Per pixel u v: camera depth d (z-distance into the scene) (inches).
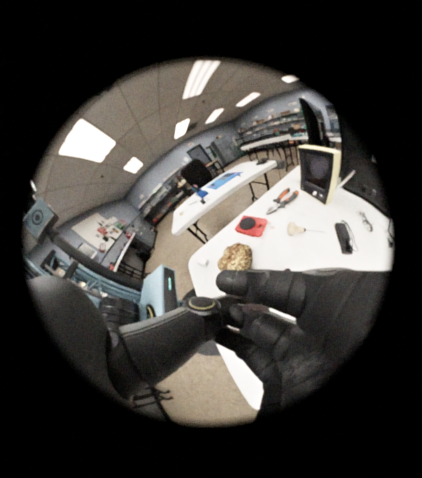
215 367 12.35
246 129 97.63
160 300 8.96
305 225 6.69
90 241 41.51
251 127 87.77
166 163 133.86
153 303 9.35
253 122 69.91
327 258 3.76
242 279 2.06
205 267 12.46
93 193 40.81
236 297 2.69
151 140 55.03
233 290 2.12
